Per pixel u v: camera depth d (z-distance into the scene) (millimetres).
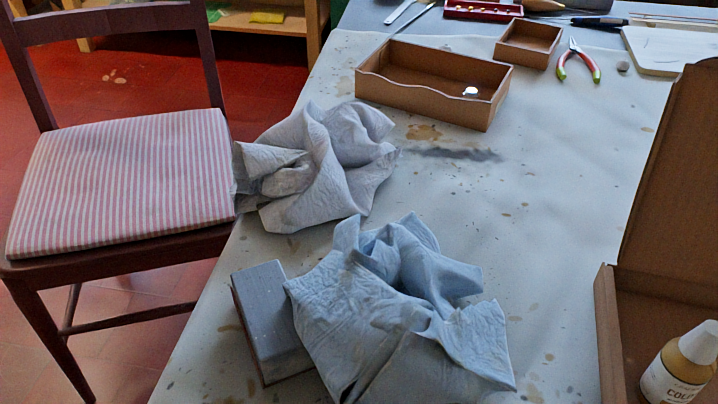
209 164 989
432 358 309
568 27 810
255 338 352
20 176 1718
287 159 475
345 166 532
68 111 2010
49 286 897
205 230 904
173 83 2171
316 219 468
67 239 852
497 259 454
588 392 363
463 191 518
